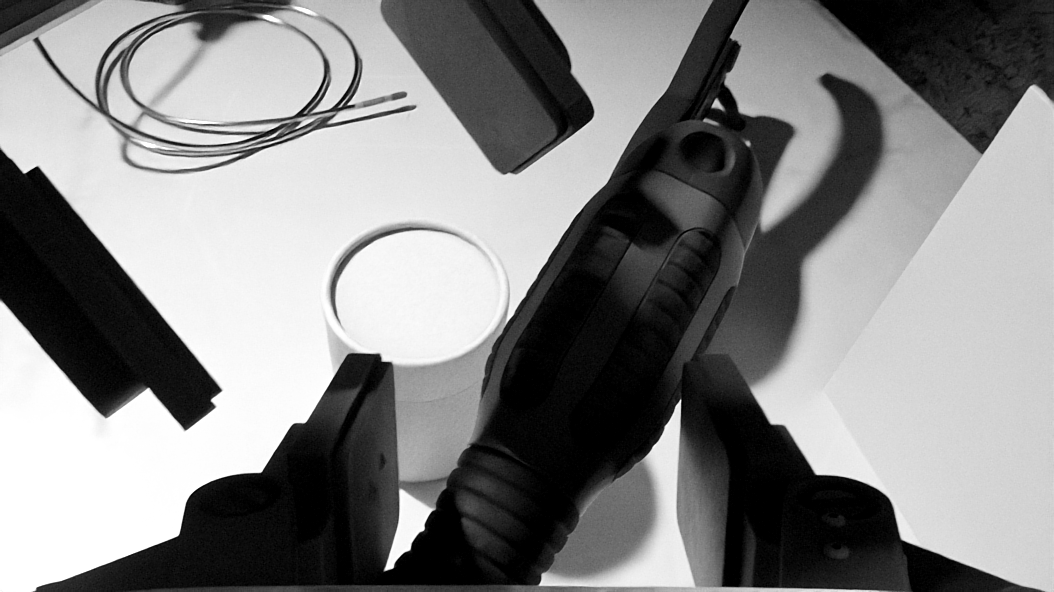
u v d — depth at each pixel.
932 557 0.102
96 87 0.581
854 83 0.665
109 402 0.121
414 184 0.565
